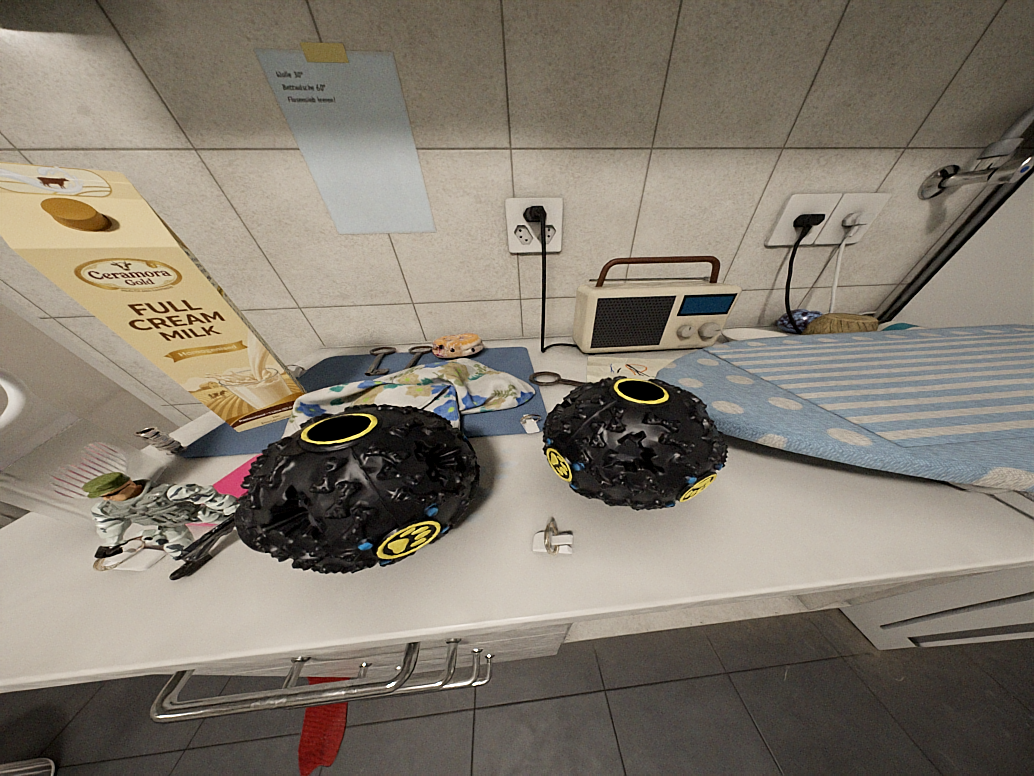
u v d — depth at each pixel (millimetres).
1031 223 420
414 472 125
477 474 175
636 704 609
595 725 584
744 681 637
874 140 402
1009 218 437
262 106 325
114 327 203
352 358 481
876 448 171
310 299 482
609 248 470
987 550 164
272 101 323
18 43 281
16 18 271
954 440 175
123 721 605
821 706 600
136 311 206
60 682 131
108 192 191
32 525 195
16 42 280
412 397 298
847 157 413
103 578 161
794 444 187
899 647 631
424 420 155
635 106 354
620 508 196
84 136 328
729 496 203
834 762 535
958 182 423
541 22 302
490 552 170
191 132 334
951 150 420
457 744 566
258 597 150
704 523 184
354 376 410
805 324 525
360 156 362
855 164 420
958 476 161
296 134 343
